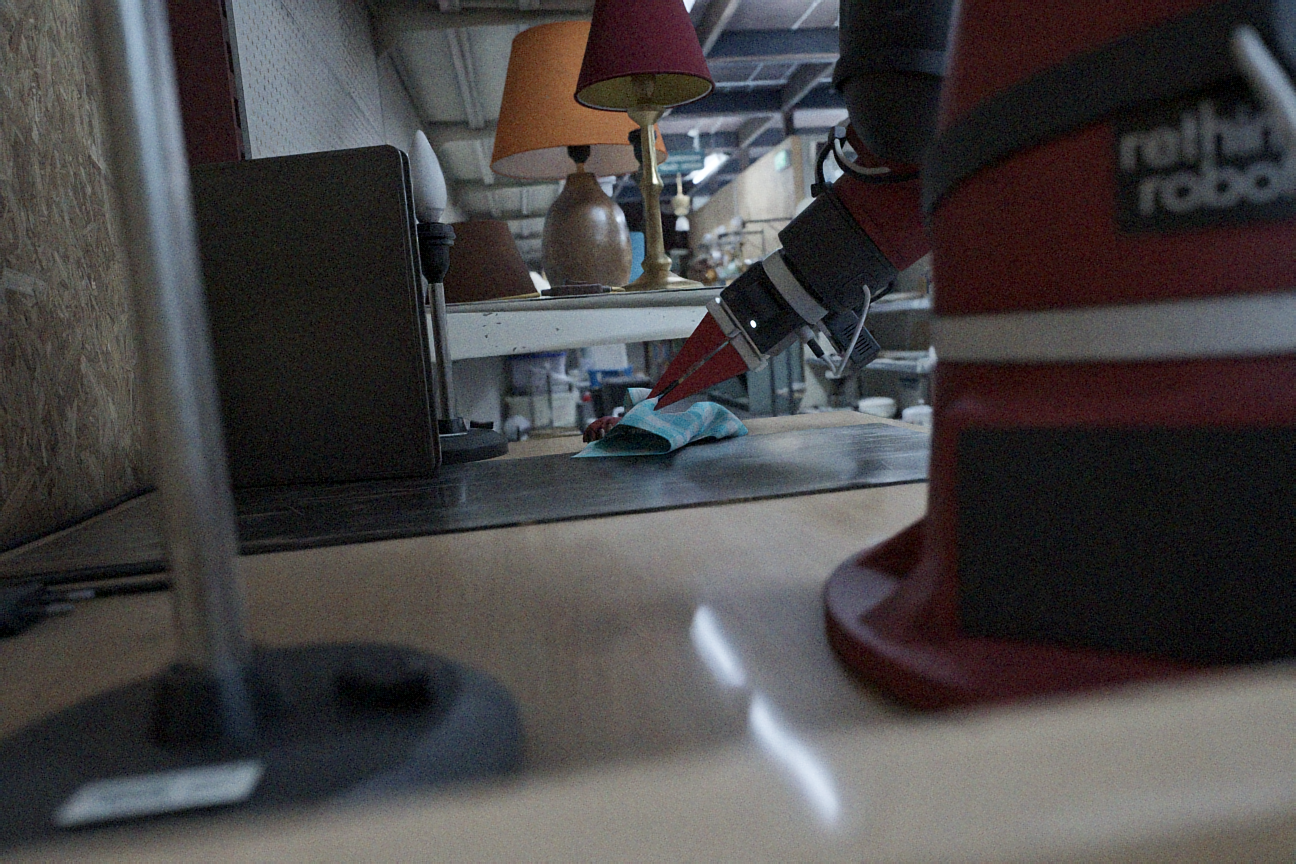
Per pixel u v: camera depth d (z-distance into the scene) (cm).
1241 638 18.7
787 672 24.3
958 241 23.6
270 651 19.1
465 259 190.8
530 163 159.7
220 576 18.1
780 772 7.7
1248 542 18.4
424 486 60.4
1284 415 17.9
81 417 65.7
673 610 30.4
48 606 34.2
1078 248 20.2
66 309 65.0
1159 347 19.5
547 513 47.6
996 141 21.7
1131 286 19.6
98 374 68.9
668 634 28.0
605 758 20.2
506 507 50.3
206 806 15.3
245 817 14.9
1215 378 19.0
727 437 73.4
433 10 177.9
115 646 31.4
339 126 130.9
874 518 41.5
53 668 29.5
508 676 25.6
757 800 7.3
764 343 67.1
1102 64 19.5
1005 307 22.0
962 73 23.7
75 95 69.5
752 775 7.7
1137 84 18.9
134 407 74.6
